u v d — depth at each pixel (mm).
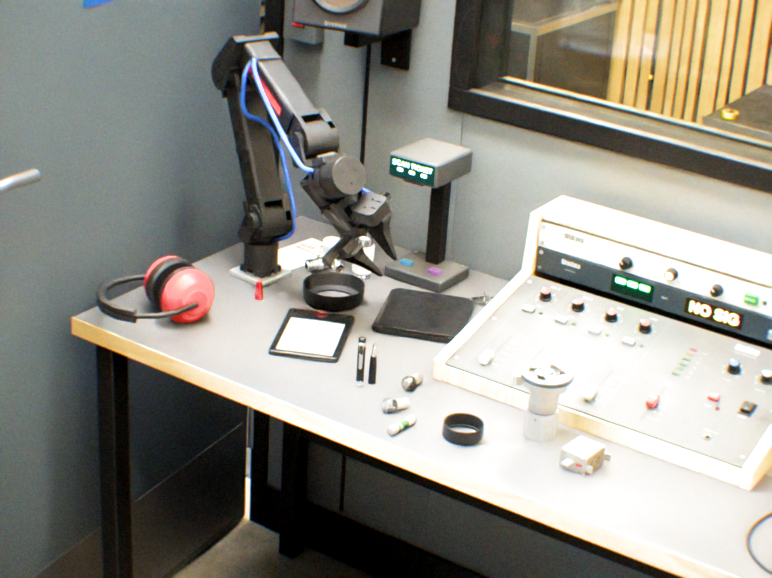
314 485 3123
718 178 2372
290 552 3126
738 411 2130
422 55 2631
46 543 2580
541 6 5725
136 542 2858
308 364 2308
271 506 3201
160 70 2542
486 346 2302
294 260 2681
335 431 2149
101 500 2568
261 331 2405
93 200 2463
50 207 2361
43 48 2241
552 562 2827
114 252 2557
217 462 3077
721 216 2401
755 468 2027
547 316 2354
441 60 2612
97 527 2720
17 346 2372
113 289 2583
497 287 2634
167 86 2574
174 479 2933
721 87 5549
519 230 2633
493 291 2617
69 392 2537
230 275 2603
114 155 2485
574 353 2272
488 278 2669
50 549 2596
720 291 2264
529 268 2449
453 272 2627
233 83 2508
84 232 2463
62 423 2540
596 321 2335
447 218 2632
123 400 2486
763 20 5357
